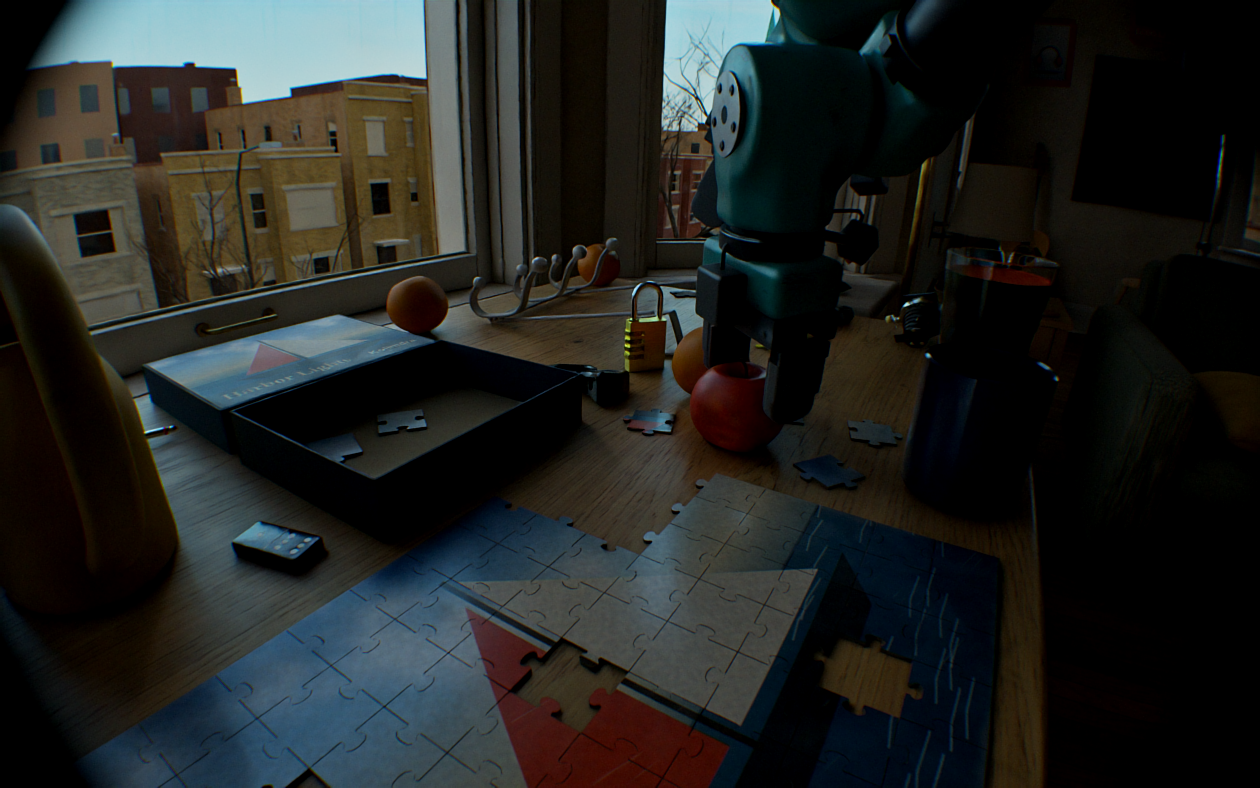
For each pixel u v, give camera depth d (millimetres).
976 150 3618
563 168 1377
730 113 340
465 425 469
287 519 345
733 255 388
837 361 652
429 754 207
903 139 329
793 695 238
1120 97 3128
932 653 259
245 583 290
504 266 1266
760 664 254
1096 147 3287
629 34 1282
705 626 275
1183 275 1448
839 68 317
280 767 196
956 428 352
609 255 953
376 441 439
